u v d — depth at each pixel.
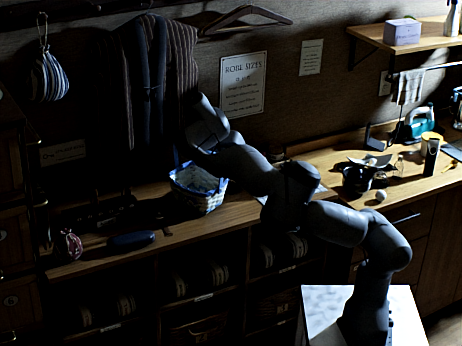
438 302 3.169
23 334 2.104
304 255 2.644
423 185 2.712
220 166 2.024
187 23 2.387
